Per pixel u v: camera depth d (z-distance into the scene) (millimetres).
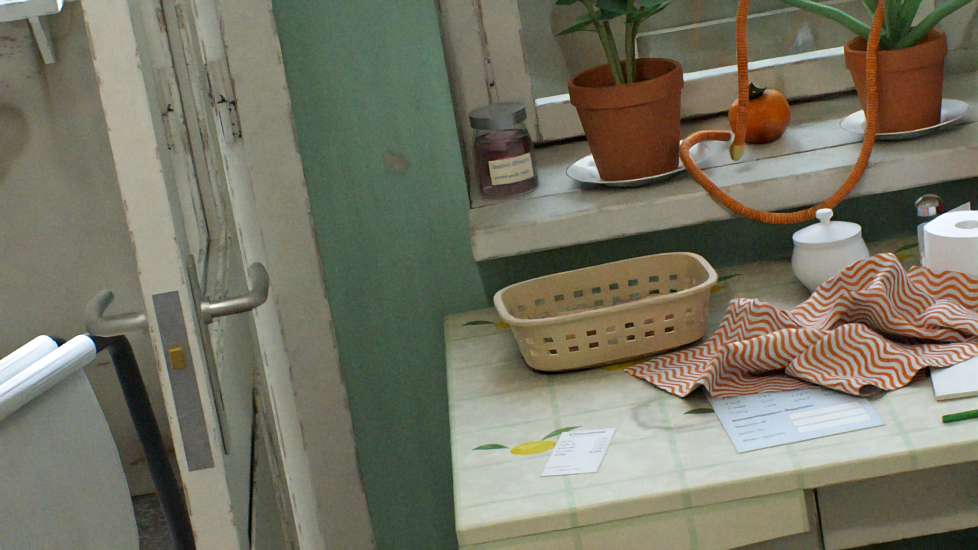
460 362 3216
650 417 2939
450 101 3343
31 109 5007
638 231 3293
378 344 3424
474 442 2955
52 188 5049
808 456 2759
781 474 2732
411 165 3363
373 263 3395
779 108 3423
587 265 3405
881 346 2945
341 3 3305
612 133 3324
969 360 2926
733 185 3285
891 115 3341
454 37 3525
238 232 3422
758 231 3401
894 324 2987
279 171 3347
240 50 3305
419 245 3391
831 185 3286
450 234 3388
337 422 3438
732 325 3104
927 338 3011
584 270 3237
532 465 2862
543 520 2735
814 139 3418
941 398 2844
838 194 3262
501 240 3290
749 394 2952
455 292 3409
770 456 2776
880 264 3028
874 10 3332
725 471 2758
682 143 3362
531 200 3367
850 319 3020
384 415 3449
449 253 3395
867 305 3001
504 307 3146
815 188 3286
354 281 3400
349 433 3443
